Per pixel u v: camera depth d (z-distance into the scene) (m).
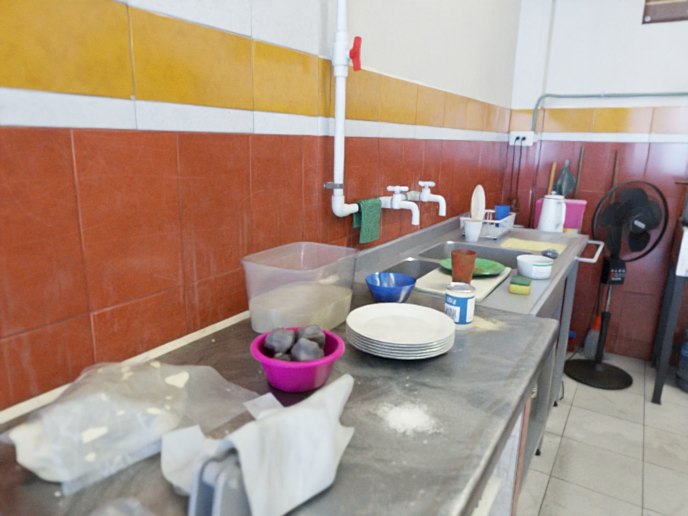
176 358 0.957
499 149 3.001
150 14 0.859
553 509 1.817
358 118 1.515
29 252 0.743
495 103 2.803
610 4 2.840
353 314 1.076
